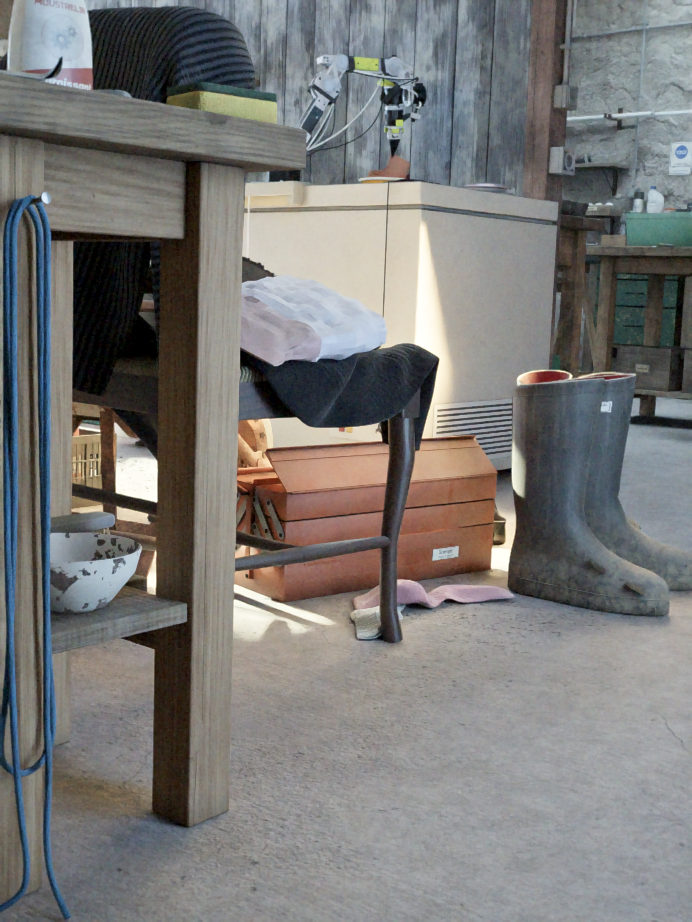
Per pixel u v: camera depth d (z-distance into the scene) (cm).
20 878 110.5
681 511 328.9
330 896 113.4
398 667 183.3
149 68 153.7
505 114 400.5
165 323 122.3
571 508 224.1
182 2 496.5
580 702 170.3
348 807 132.9
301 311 173.8
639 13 776.4
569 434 221.3
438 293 338.3
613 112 795.1
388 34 429.3
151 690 169.0
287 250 361.1
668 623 213.8
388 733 155.7
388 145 433.2
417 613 214.5
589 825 130.6
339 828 127.7
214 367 121.5
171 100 118.6
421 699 169.2
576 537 223.6
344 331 172.5
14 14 132.7
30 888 111.5
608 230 803.7
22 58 131.9
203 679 125.4
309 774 141.6
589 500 237.4
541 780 142.3
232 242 121.4
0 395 103.1
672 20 762.8
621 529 239.3
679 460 434.8
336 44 445.1
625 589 218.0
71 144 107.1
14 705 105.0
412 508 234.8
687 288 700.7
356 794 136.5
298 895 113.4
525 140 395.9
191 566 122.7
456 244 342.0
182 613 123.0
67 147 107.6
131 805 131.5
